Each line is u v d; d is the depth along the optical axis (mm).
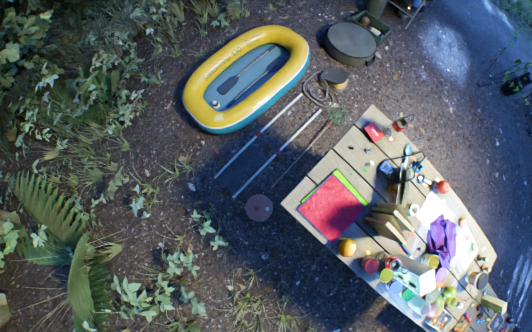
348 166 700
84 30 1622
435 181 691
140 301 632
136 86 1587
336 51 1526
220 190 1403
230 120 1322
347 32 1548
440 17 1890
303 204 667
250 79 1574
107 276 758
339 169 698
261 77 1557
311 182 688
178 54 1641
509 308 1107
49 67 851
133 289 597
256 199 1360
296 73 1419
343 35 1534
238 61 1613
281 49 1642
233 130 1388
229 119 1319
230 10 1665
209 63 1411
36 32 423
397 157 701
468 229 647
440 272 564
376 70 1625
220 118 1314
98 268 719
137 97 1441
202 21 1735
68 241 665
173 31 1604
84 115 1165
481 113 1582
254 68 1597
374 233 654
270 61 1613
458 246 633
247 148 1461
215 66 1438
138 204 1010
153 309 848
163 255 973
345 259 636
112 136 1420
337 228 651
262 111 1411
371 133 708
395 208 553
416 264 501
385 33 1692
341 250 594
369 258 599
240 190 1388
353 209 664
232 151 1461
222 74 1586
